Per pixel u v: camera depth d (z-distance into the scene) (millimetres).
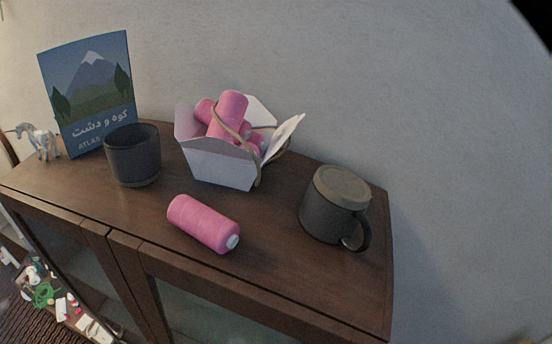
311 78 327
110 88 380
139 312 557
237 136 275
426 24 128
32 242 572
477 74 128
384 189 421
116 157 328
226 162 333
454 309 511
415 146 313
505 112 130
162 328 573
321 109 367
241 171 338
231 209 353
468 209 316
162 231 331
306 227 325
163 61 407
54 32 377
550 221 150
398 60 213
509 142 159
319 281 290
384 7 149
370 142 365
